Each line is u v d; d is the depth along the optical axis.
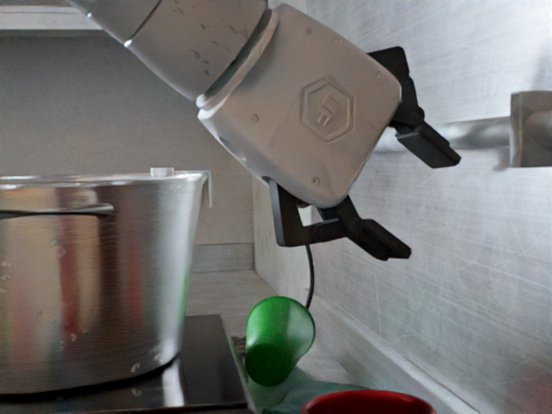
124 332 0.604
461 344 0.595
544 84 0.460
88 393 0.587
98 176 0.826
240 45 0.449
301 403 0.710
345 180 0.486
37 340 0.571
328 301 1.013
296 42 0.475
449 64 0.599
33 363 0.574
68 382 0.586
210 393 0.580
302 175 0.475
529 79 0.477
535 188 0.474
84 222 0.565
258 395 0.820
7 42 1.629
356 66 0.492
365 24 0.817
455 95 0.590
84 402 0.565
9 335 0.567
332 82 0.483
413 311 0.700
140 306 0.611
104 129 1.673
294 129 0.472
